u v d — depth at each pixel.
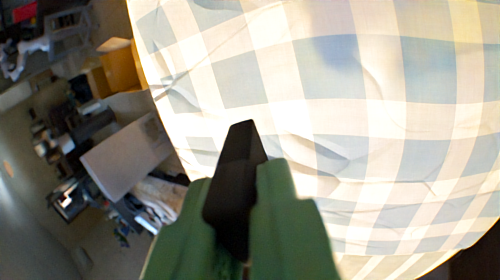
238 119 0.136
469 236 0.075
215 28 0.104
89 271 2.591
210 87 0.131
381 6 0.058
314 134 0.114
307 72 0.096
